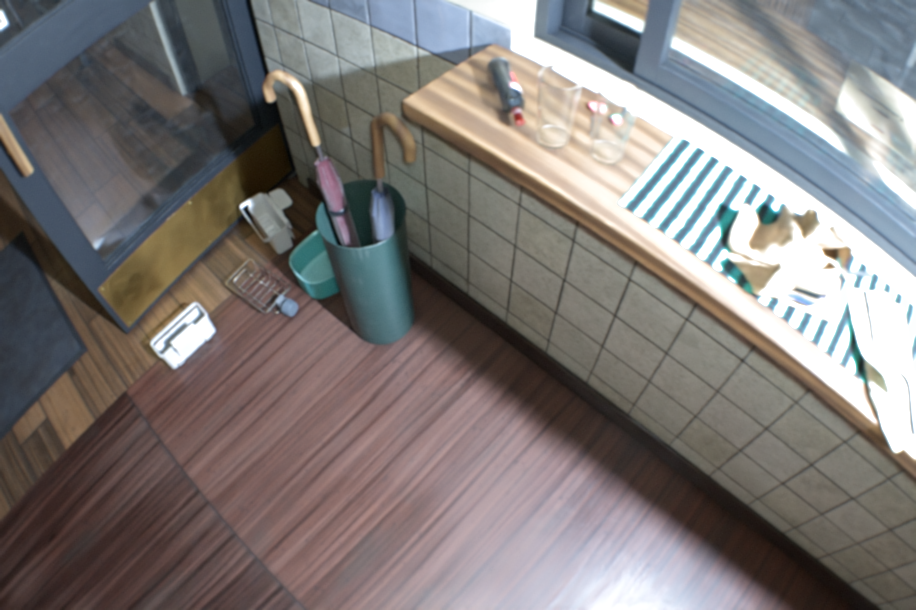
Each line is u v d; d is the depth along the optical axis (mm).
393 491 1594
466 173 1393
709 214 800
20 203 2245
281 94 1795
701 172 844
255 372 1787
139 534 1500
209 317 1894
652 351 1335
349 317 1791
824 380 660
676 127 900
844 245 665
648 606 1399
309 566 1478
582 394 1705
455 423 1698
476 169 1353
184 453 1643
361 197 1566
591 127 892
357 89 1465
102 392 1744
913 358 667
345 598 1433
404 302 1705
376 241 1435
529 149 866
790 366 695
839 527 1184
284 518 1548
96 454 1628
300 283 1908
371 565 1483
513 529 1532
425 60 1198
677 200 813
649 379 1420
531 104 923
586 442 1658
